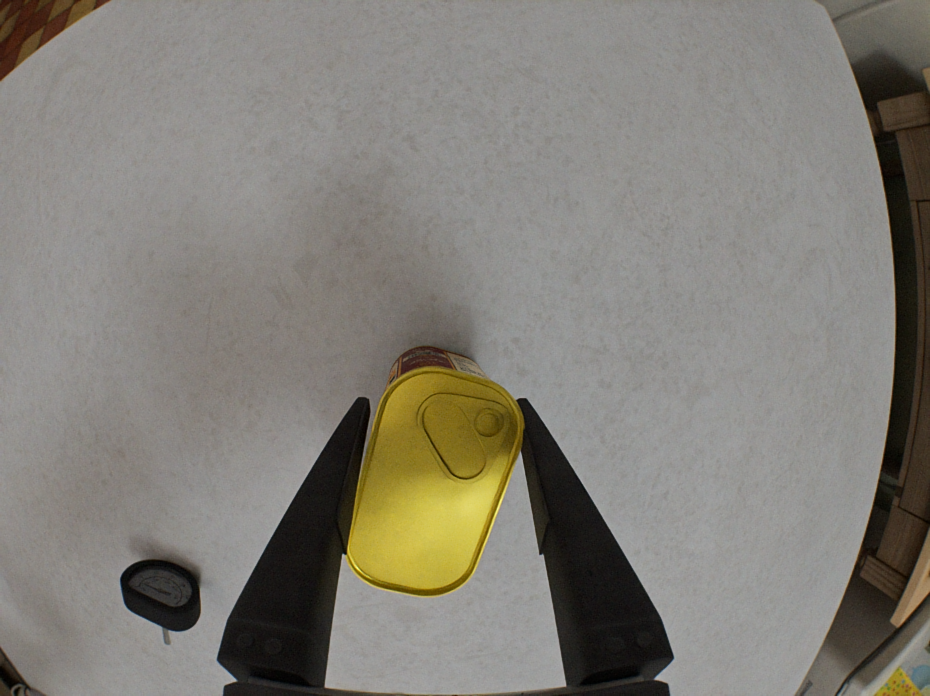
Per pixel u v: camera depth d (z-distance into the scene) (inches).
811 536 12.63
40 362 8.26
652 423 10.68
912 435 17.02
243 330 9.08
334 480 5.44
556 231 9.65
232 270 8.85
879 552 18.75
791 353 11.08
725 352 10.70
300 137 8.60
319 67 8.36
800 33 9.59
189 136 8.16
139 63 7.47
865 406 12.10
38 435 8.49
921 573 13.35
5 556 8.60
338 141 8.73
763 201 10.24
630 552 11.25
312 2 7.98
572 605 3.93
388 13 8.31
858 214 10.86
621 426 10.57
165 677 10.16
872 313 11.53
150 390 8.93
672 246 10.06
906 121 12.87
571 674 3.59
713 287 10.37
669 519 11.26
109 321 8.52
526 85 9.03
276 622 3.44
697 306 10.38
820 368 11.37
